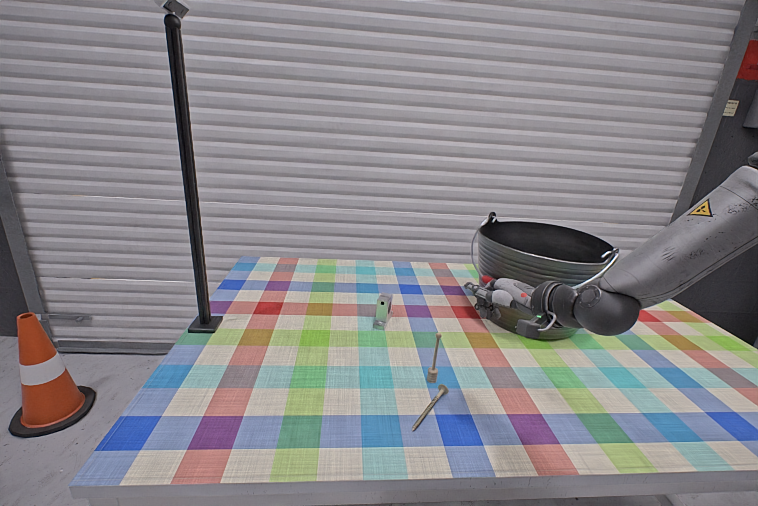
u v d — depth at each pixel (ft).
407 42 4.947
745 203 1.137
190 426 1.933
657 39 5.127
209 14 4.715
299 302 3.257
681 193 5.752
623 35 5.106
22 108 4.935
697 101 5.432
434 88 5.177
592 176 5.713
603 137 5.529
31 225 5.466
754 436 2.129
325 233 5.767
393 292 3.567
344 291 3.517
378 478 1.729
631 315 1.355
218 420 1.982
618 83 5.282
